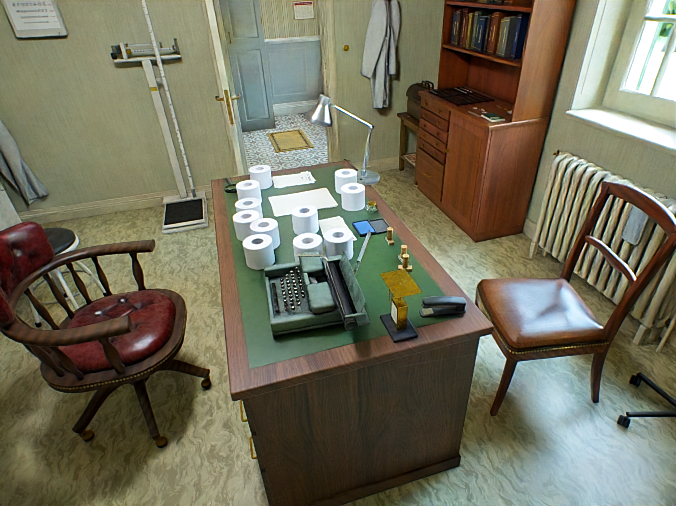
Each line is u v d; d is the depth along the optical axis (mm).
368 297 1441
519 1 2556
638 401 1957
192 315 2573
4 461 1846
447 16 3182
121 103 3360
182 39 3253
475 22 2931
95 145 3463
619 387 2022
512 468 1719
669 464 1716
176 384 2141
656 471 1694
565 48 2540
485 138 2706
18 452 1877
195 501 1664
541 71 2542
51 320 1799
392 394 1370
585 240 1888
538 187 2974
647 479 1670
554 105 2698
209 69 3408
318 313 1285
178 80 3387
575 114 2521
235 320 1374
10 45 2997
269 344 1277
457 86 3491
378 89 3732
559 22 2416
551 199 2610
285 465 1404
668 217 1492
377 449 1511
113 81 3270
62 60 3118
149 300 1891
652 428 1845
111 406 2050
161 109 3341
